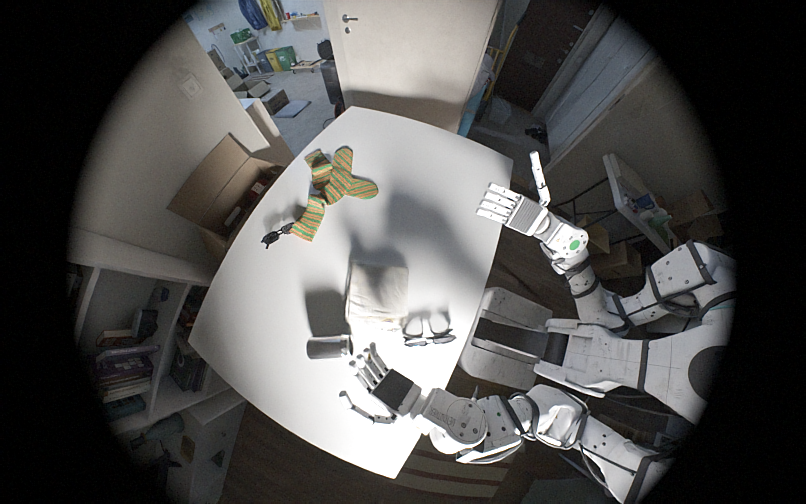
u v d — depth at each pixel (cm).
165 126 29.9
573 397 28.3
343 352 35.4
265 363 38.6
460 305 45.3
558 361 41.8
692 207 47.5
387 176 55.1
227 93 43.6
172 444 42.1
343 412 36.8
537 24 92.1
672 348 13.6
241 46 179.8
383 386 28.7
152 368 34.5
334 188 51.5
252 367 37.9
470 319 44.5
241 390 35.7
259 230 48.5
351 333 42.4
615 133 63.9
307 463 82.6
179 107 30.8
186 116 34.8
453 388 103.6
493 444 18.6
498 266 127.2
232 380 36.1
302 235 47.0
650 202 57.3
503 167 59.6
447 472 84.9
